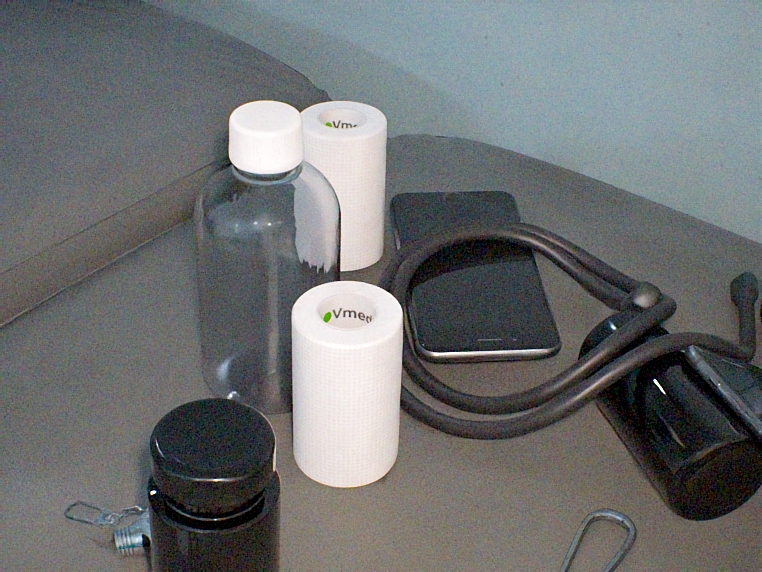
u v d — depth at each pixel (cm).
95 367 65.3
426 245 68.0
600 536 56.8
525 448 61.0
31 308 72.0
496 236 69.4
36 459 59.3
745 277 70.5
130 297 70.4
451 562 55.2
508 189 79.7
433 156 83.4
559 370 65.5
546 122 102.1
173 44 92.9
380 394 55.9
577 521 57.4
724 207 95.9
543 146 103.2
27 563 54.8
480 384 64.5
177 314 68.8
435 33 104.9
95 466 58.9
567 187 81.2
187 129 85.0
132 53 90.6
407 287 67.1
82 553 55.1
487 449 60.9
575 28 97.0
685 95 93.9
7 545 55.6
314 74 114.6
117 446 60.1
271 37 115.8
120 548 54.1
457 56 104.5
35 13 95.2
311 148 68.0
